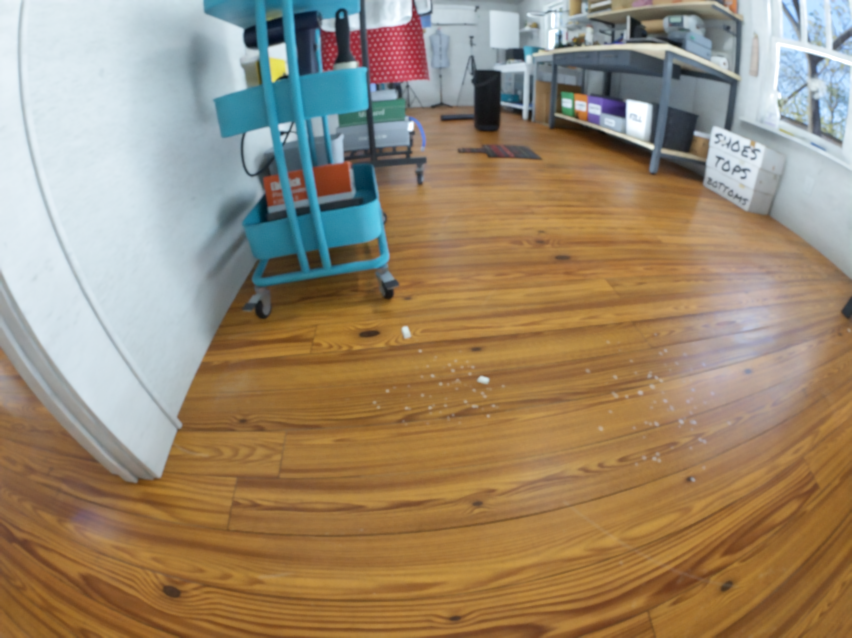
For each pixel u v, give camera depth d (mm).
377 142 1377
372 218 693
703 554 310
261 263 752
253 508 404
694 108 1885
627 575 316
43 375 244
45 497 317
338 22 502
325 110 523
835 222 964
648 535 353
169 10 350
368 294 801
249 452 476
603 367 598
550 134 2824
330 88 499
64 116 213
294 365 626
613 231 1070
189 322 604
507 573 342
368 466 467
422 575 345
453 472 458
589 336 665
